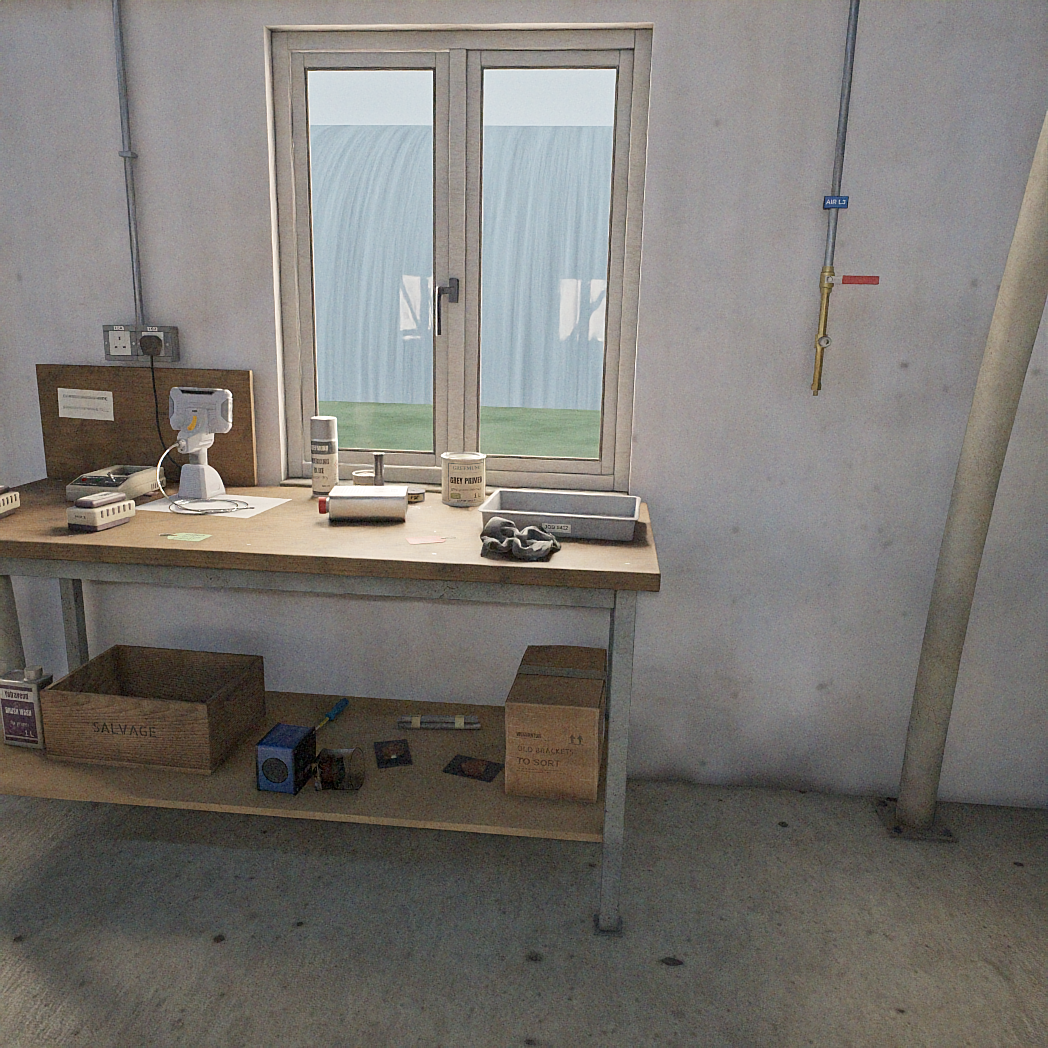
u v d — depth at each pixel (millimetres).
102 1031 1500
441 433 2267
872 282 1951
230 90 2073
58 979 1613
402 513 1879
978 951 1744
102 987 1597
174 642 2420
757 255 2036
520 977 1646
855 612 2204
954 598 1975
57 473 2289
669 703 2311
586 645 2298
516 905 1847
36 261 2215
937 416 2077
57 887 1869
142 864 1953
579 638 2295
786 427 2118
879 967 1694
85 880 1894
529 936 1755
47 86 2114
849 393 2085
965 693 2223
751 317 2069
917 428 2088
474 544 1722
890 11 1896
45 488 2155
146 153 2126
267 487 2234
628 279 2121
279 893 1867
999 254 1983
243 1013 1545
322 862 1976
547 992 1611
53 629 2449
